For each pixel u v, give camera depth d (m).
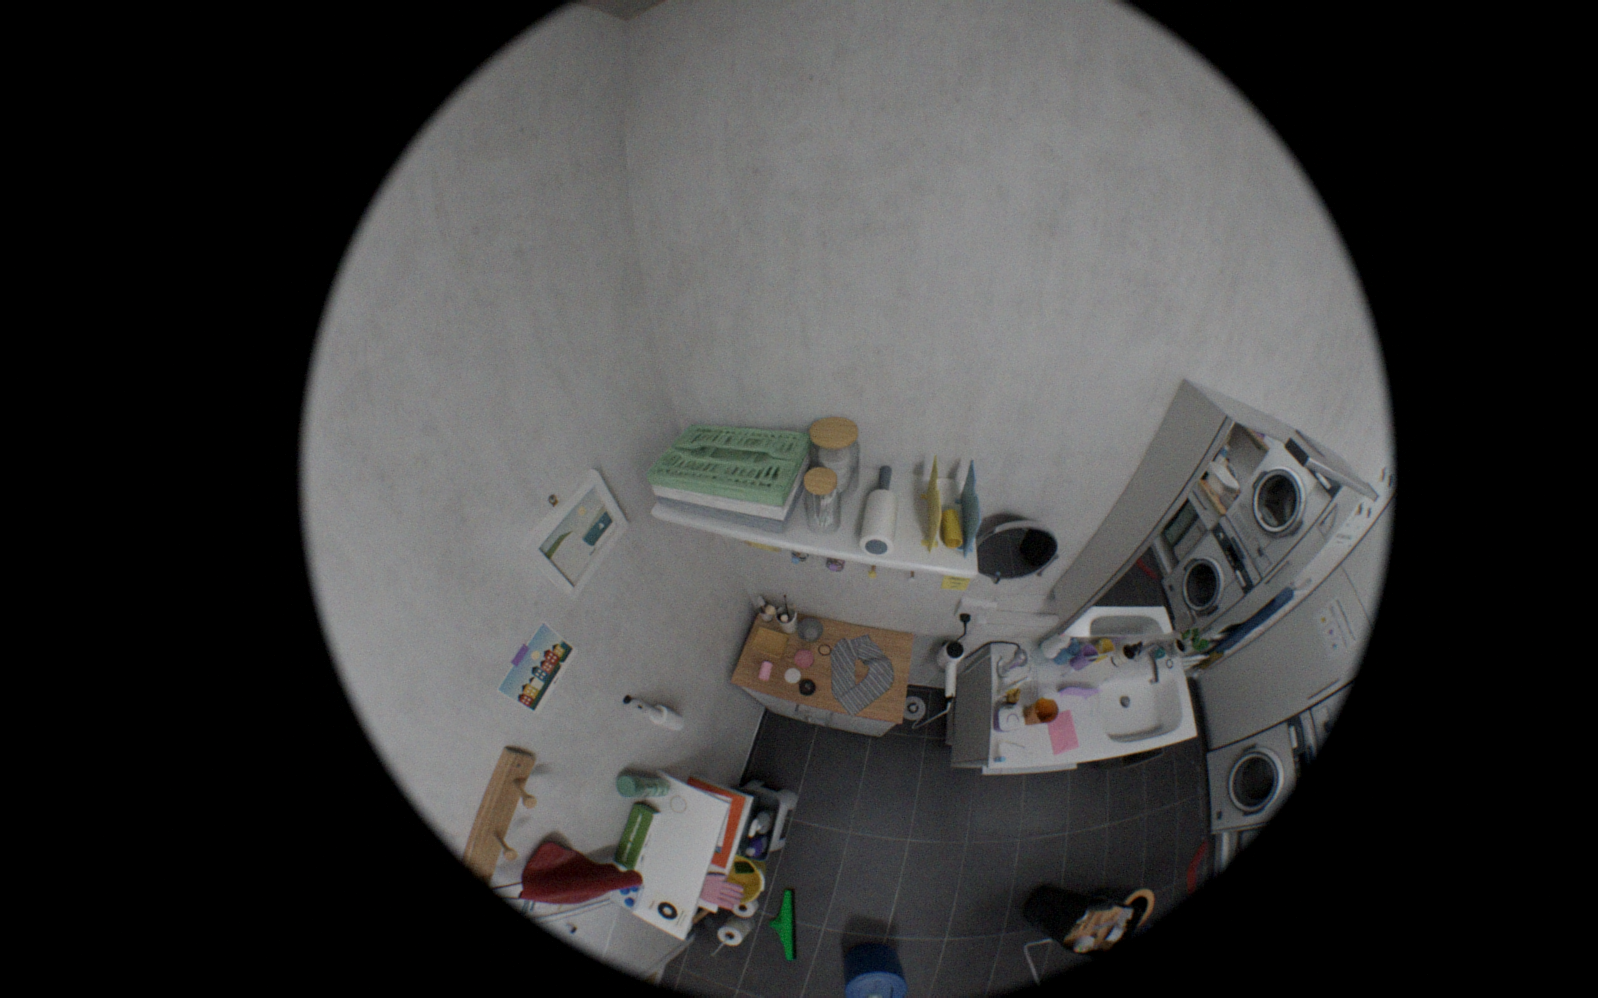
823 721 1.260
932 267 0.403
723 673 1.014
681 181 0.359
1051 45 0.132
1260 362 0.282
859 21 0.166
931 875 0.789
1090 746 0.689
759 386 0.594
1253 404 0.331
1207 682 1.111
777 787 1.193
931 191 0.332
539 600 0.351
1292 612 0.623
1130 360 0.397
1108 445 0.502
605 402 0.471
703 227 0.411
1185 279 0.281
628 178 0.351
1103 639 0.928
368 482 0.099
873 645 1.085
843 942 0.489
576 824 0.277
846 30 0.179
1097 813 0.851
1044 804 0.994
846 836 0.993
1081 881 0.545
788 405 0.609
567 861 0.196
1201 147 0.135
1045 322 0.409
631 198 0.377
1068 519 0.635
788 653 1.064
